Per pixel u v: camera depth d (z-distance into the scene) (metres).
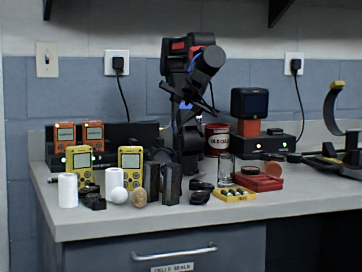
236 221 1.296
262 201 1.339
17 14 1.654
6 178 1.719
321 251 2.245
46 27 1.691
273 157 1.602
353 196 1.413
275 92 2.031
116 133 1.742
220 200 1.340
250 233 1.338
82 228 1.159
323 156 1.710
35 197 1.773
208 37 1.395
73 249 1.179
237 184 1.488
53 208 1.249
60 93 1.743
